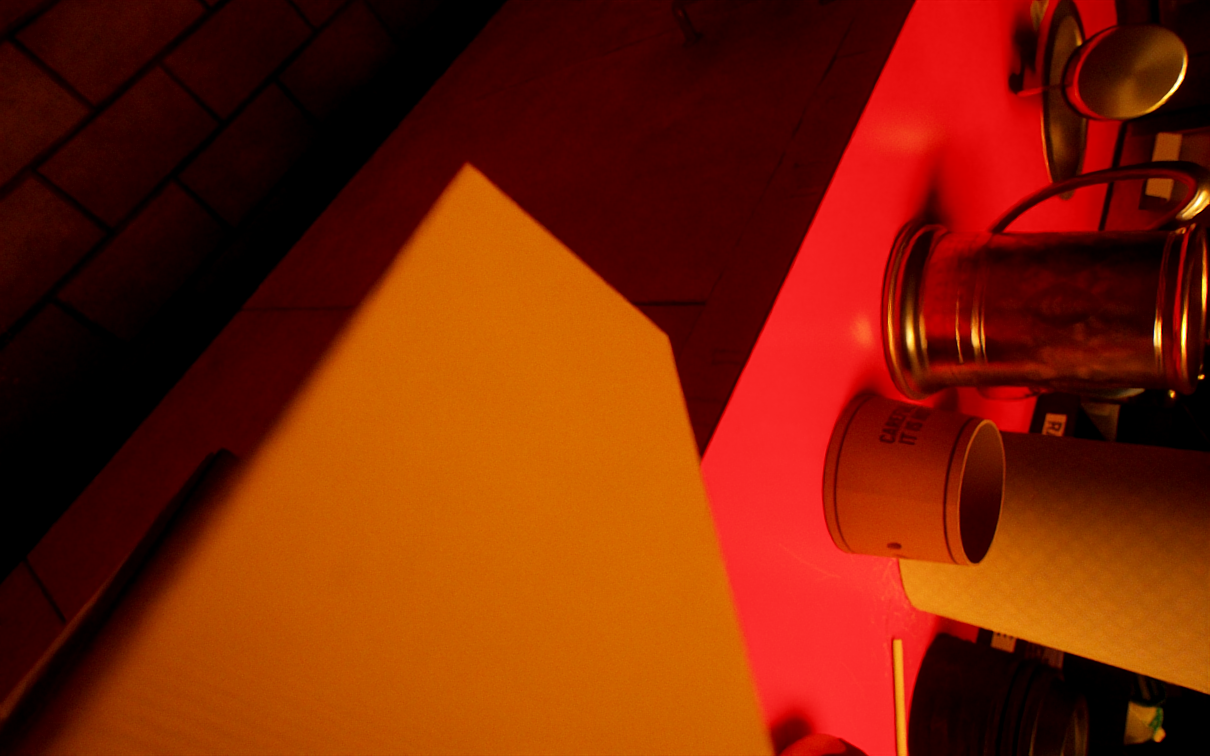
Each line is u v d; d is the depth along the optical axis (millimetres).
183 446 693
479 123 814
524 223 51
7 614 671
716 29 611
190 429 713
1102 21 769
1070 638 390
